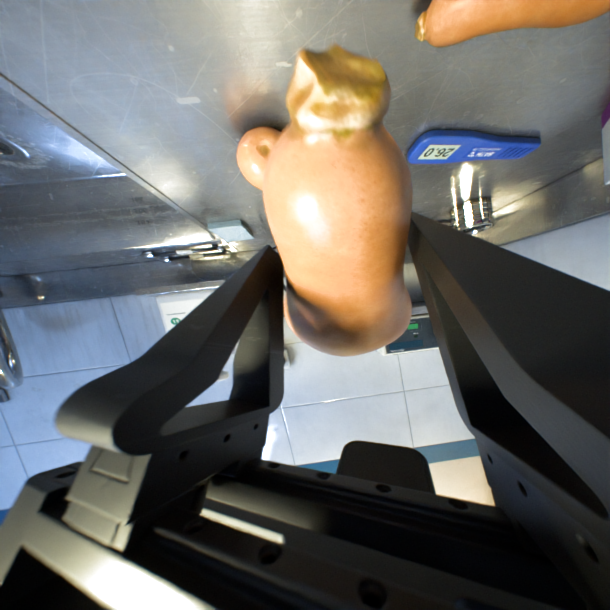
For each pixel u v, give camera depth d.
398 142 0.246
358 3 0.126
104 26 0.123
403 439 0.723
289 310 0.088
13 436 0.648
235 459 0.053
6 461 0.654
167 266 0.607
